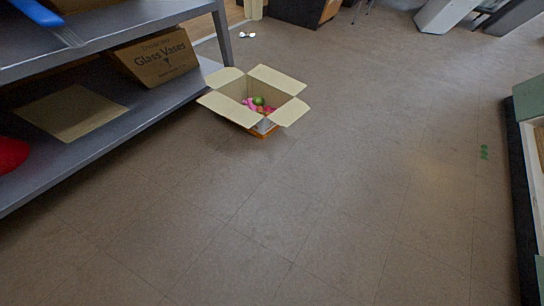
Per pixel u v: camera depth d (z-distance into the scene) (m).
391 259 0.598
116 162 0.712
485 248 0.643
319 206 0.679
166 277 0.524
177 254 0.558
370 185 0.746
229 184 0.699
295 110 0.631
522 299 0.561
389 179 0.770
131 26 0.397
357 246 0.612
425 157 0.853
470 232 0.671
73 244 0.550
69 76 0.706
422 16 1.707
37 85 0.665
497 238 0.666
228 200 0.664
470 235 0.664
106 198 0.633
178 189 0.672
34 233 0.558
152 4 0.469
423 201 0.725
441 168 0.825
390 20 1.795
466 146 0.915
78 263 0.526
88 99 0.644
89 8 0.421
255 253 0.576
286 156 0.793
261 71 0.721
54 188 0.638
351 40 1.478
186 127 0.837
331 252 0.596
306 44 1.378
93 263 0.529
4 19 0.371
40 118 0.582
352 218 0.664
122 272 0.522
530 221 0.668
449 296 0.554
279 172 0.746
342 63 1.266
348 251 0.601
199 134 0.821
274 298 0.518
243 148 0.798
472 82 1.265
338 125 0.924
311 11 1.391
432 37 1.645
